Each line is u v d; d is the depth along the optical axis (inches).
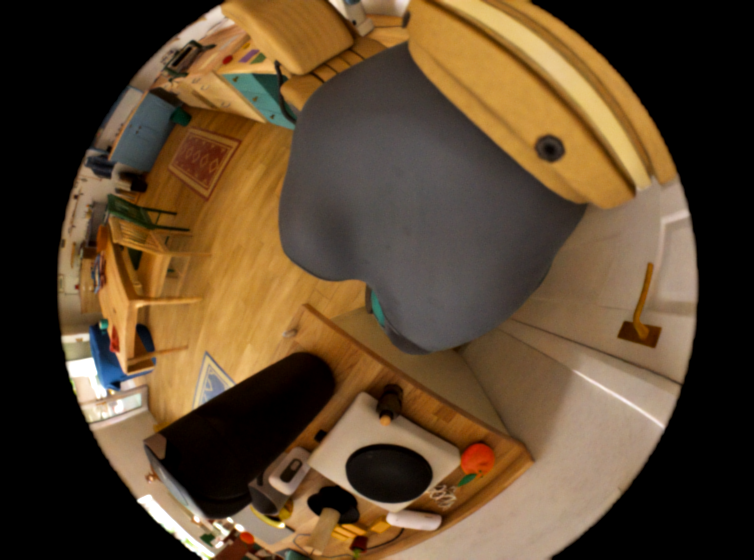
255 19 3.33
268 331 56.68
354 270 2.29
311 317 16.49
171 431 4.84
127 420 55.70
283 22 3.94
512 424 18.15
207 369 61.44
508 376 24.92
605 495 3.55
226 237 59.66
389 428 13.05
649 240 10.07
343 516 15.01
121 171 60.08
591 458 7.31
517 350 26.69
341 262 2.17
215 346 60.65
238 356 58.81
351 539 16.15
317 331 16.41
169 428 4.97
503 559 5.42
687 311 3.77
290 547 17.99
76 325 49.67
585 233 22.99
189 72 27.60
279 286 56.01
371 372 15.71
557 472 9.18
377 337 23.55
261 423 7.96
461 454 14.46
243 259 58.26
